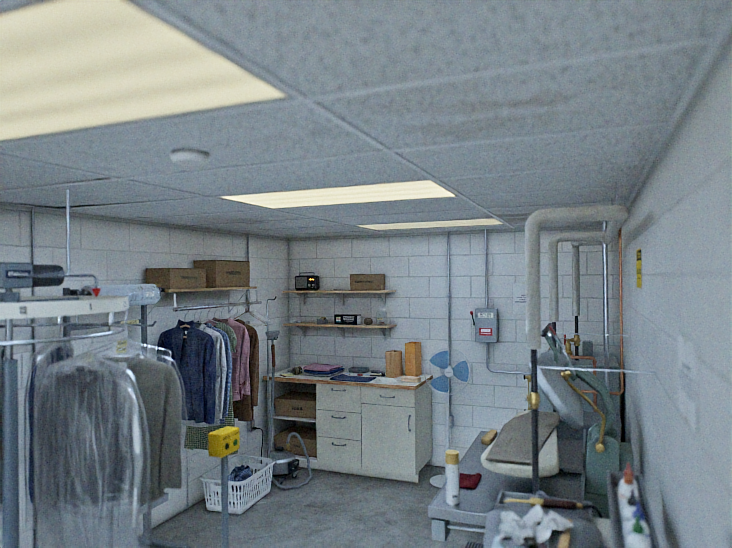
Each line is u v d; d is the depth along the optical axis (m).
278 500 4.580
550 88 1.282
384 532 3.984
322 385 5.209
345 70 1.166
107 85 1.245
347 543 3.826
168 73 1.177
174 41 1.019
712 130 1.141
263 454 5.479
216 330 4.075
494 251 5.157
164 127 1.591
